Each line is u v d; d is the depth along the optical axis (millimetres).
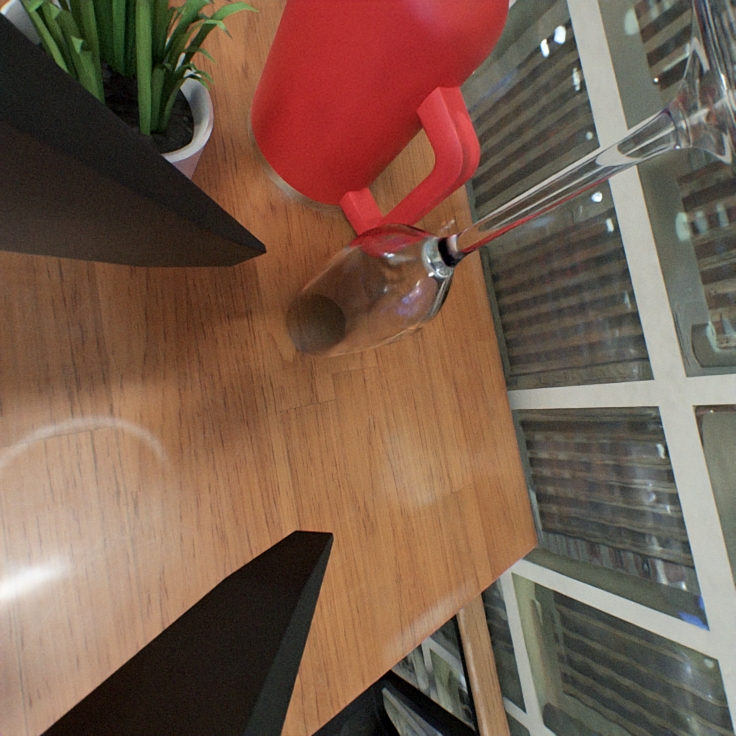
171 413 186
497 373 358
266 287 228
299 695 201
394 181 313
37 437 155
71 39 100
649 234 262
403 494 266
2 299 155
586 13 279
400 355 286
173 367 190
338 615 222
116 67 144
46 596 149
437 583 272
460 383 323
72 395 164
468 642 400
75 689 150
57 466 157
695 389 250
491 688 408
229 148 228
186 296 199
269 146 221
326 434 236
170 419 185
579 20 283
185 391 191
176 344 192
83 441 164
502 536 324
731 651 251
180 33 118
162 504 177
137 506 172
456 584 283
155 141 151
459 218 361
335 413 243
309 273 248
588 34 279
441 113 172
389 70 157
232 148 229
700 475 254
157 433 181
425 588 264
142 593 168
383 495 255
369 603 236
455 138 173
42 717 143
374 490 252
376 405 264
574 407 323
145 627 166
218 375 202
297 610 53
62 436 160
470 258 362
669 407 264
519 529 340
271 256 233
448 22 140
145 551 171
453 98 174
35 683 143
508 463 346
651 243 261
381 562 246
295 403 227
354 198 245
